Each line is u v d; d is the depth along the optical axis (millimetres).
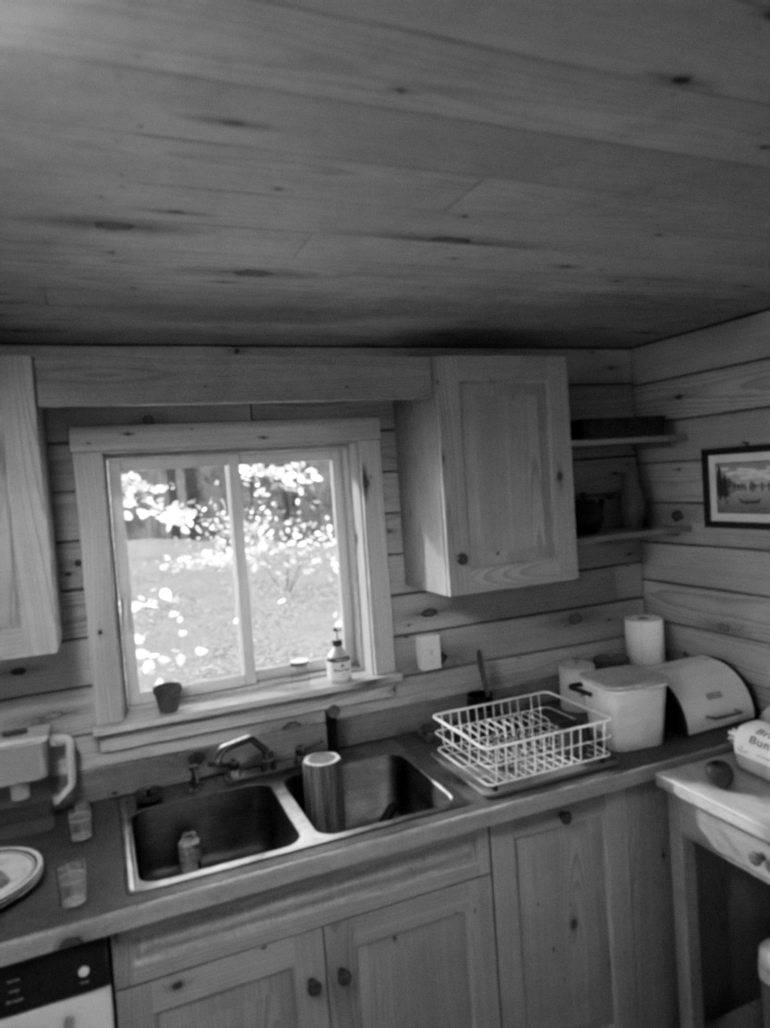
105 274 1380
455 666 2444
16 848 1668
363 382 1971
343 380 1948
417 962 1753
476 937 1814
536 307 1914
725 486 2333
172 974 1532
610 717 2072
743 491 2271
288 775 2069
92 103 783
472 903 1808
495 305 1858
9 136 842
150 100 785
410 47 721
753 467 2229
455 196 1113
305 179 1013
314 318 1862
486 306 1862
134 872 1596
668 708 2208
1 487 1627
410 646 2369
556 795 1851
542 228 1289
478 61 754
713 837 1809
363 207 1131
